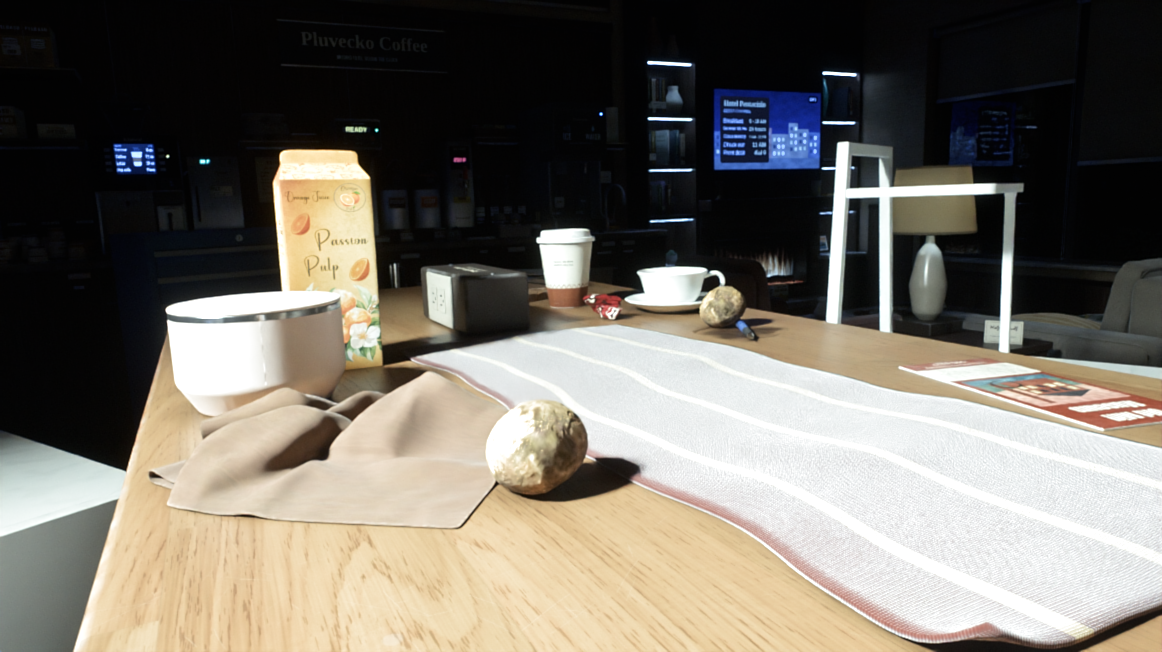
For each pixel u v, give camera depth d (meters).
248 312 0.594
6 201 3.728
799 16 5.418
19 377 3.318
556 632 0.297
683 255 5.435
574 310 1.181
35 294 3.304
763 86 5.358
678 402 0.620
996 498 0.407
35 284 3.299
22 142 3.545
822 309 4.148
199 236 2.899
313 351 0.628
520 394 0.657
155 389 0.737
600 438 0.528
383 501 0.431
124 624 0.313
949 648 0.278
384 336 0.999
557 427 0.425
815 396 0.622
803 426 0.543
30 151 3.744
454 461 0.480
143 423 0.620
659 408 0.604
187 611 0.322
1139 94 4.171
